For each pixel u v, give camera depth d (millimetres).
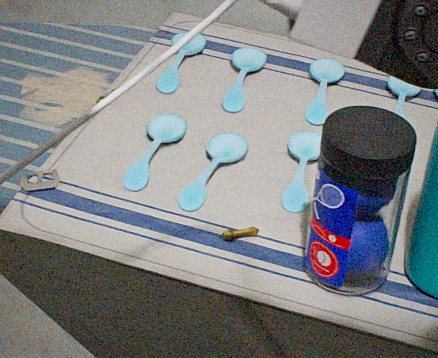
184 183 897
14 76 1023
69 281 1467
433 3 362
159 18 1167
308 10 372
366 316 776
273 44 1096
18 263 1483
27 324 718
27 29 1100
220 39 1099
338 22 375
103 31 1104
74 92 1004
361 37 378
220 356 1447
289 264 819
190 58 1064
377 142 726
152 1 1157
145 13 1169
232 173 912
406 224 868
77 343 706
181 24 1120
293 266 818
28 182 884
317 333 1358
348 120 746
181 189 890
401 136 734
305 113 984
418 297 796
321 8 372
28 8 1221
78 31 1101
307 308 780
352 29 376
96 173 900
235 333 1411
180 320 1434
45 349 700
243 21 1132
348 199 735
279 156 936
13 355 694
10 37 1084
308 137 951
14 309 729
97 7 1187
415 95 1032
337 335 1348
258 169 919
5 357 692
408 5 364
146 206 869
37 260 1465
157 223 851
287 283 801
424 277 789
